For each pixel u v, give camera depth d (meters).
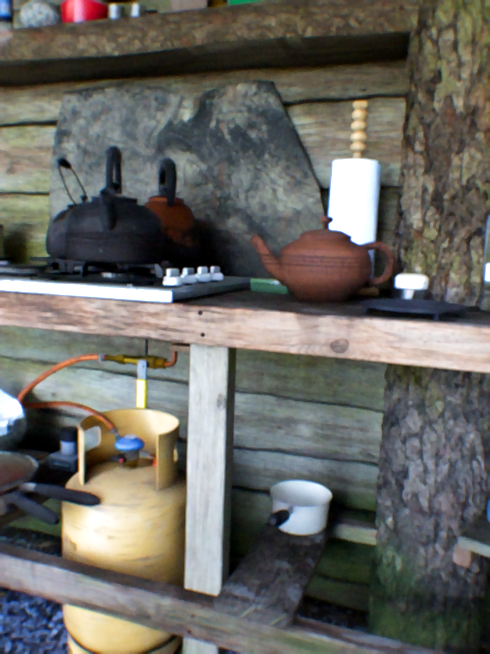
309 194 1.468
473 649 1.342
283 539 1.266
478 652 1.480
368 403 1.550
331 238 1.134
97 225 1.106
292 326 0.946
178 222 1.354
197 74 1.595
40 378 1.216
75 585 1.163
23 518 1.994
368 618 1.483
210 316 0.993
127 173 1.640
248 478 1.690
